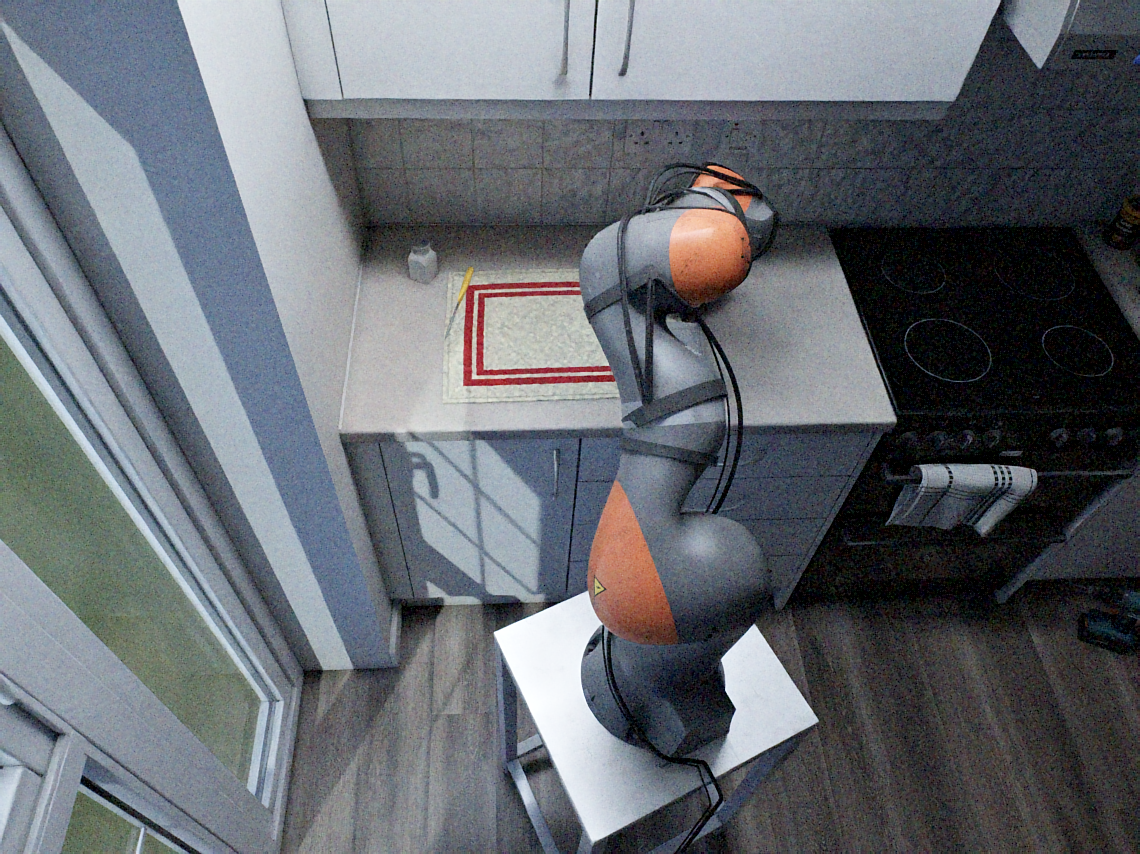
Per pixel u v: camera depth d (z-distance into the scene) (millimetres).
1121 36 1193
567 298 1825
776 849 2025
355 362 1700
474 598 2348
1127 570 2303
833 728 2204
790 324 1809
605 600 1075
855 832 2054
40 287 1026
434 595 2209
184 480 1438
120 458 1252
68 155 976
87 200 1026
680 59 1336
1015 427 1753
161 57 888
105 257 1098
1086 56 1214
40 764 1011
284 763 2044
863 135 1830
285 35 1261
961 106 1785
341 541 1711
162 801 1331
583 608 1488
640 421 1079
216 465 1479
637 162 1856
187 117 945
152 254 1098
